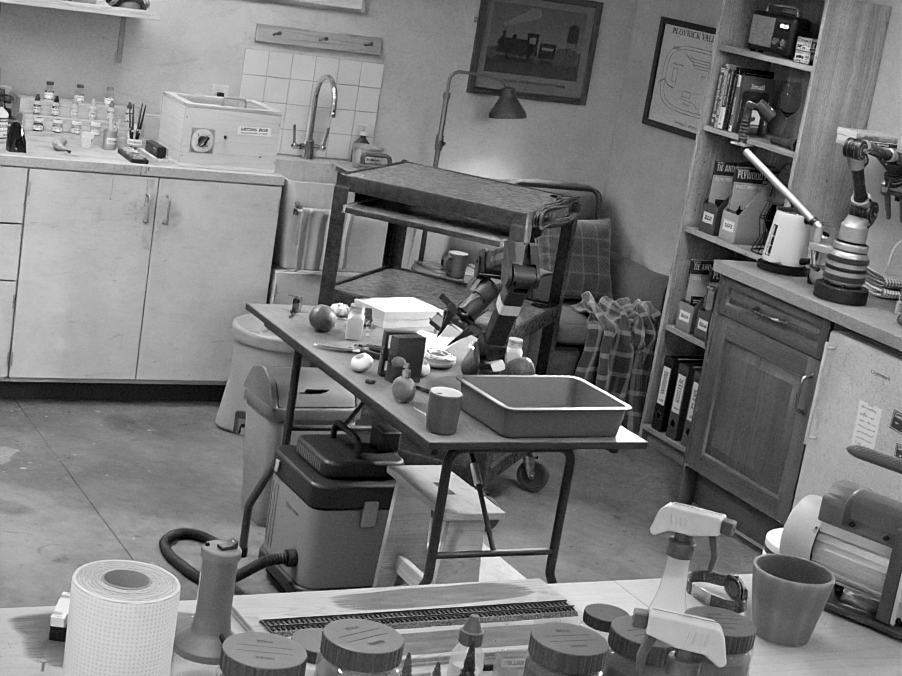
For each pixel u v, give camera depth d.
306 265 6.381
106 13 6.175
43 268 5.970
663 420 6.754
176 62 6.616
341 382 4.359
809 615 2.228
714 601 2.335
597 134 7.579
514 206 5.459
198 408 6.382
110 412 6.165
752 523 5.893
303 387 5.238
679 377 6.655
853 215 5.535
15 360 6.019
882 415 5.202
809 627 2.240
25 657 1.864
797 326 5.614
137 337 6.204
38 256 5.950
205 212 6.186
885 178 5.647
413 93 7.114
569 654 1.718
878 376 5.223
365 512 4.648
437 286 5.939
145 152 6.153
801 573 2.301
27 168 5.846
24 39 6.325
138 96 6.586
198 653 1.744
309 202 6.384
